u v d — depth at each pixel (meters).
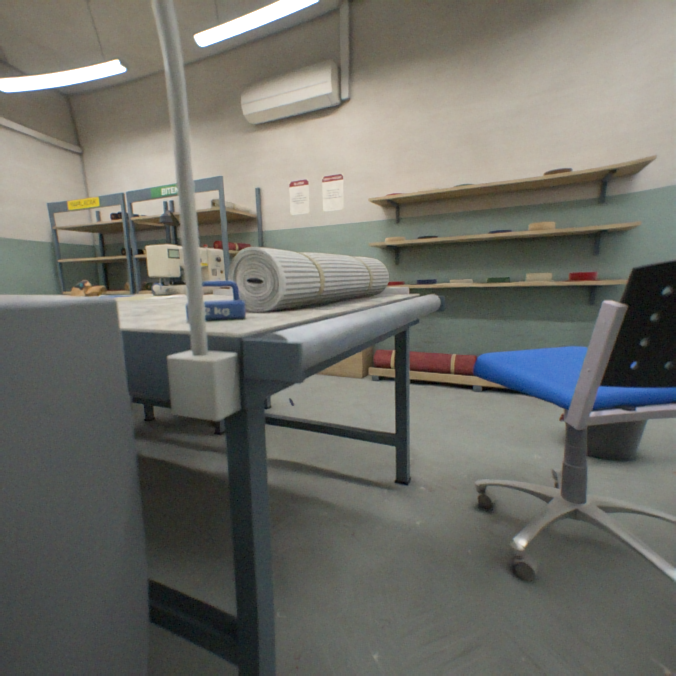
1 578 0.453
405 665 0.921
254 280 1.054
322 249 3.644
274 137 3.689
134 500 0.575
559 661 0.961
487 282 2.811
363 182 3.379
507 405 2.621
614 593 1.142
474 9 2.865
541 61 2.735
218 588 1.141
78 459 0.499
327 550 1.283
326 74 3.165
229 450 0.685
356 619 1.028
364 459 1.895
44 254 4.547
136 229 4.599
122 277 4.906
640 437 1.832
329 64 3.153
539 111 2.766
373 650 0.951
